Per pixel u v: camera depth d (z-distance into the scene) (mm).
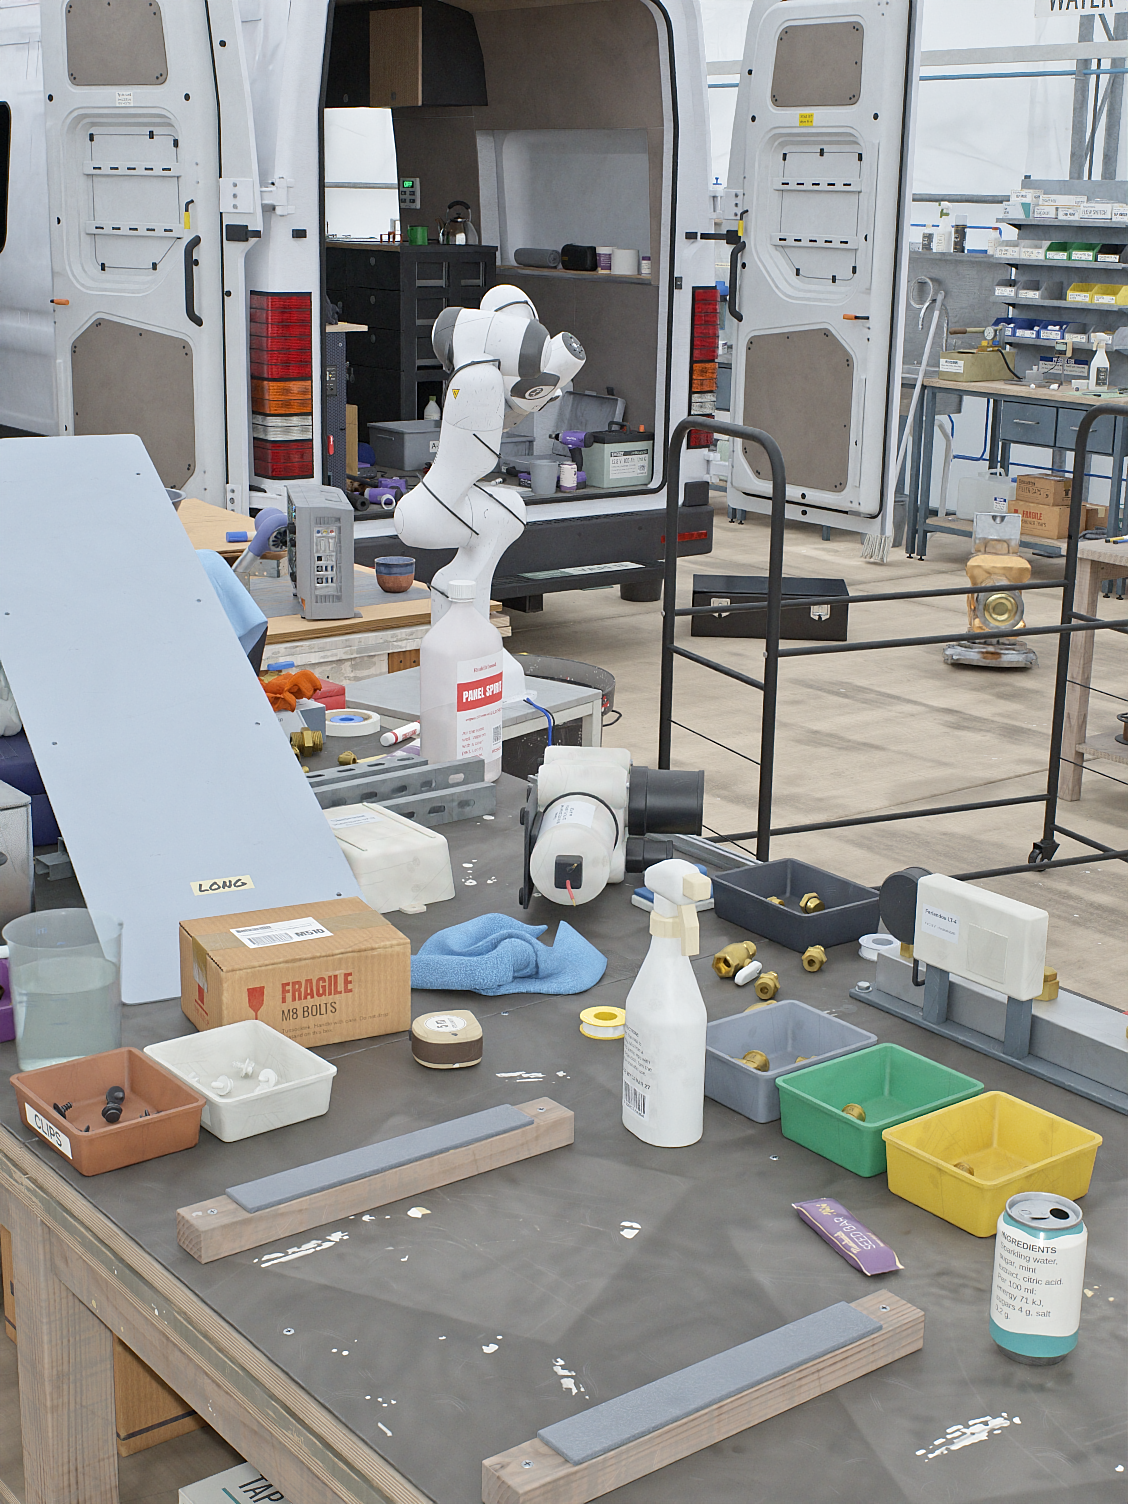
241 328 7020
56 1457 1986
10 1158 1921
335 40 9077
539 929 2356
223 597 3211
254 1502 1959
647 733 6992
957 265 10721
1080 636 6180
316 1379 1515
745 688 7658
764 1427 1468
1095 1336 1595
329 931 2140
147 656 2671
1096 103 9977
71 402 7408
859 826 6012
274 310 6984
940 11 11048
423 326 8906
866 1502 1386
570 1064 2070
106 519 2898
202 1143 1883
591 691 3982
